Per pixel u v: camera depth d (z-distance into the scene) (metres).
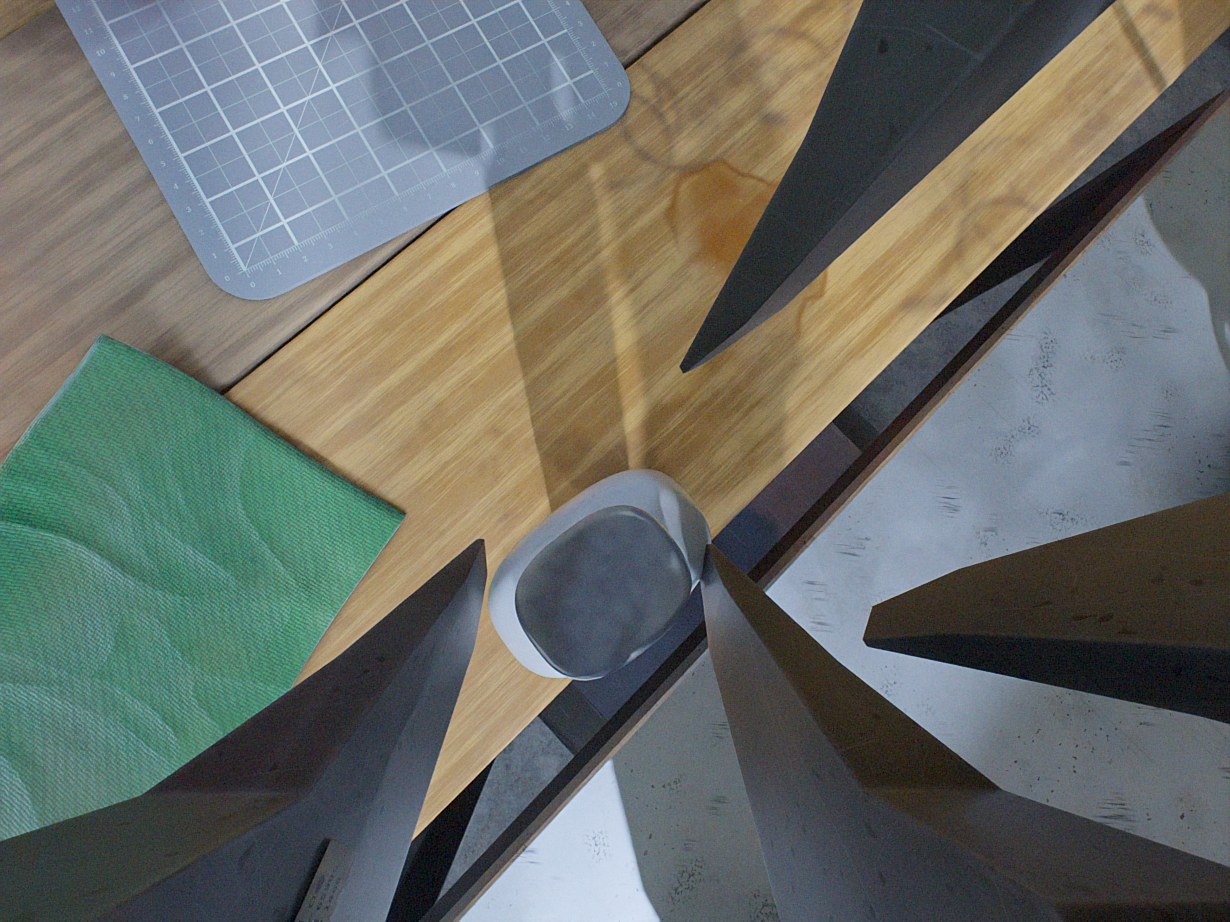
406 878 0.340
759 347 0.240
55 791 0.197
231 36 0.241
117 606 0.208
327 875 0.057
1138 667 0.060
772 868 0.079
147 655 0.206
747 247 0.070
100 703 0.203
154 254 0.229
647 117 0.251
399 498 0.222
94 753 0.200
